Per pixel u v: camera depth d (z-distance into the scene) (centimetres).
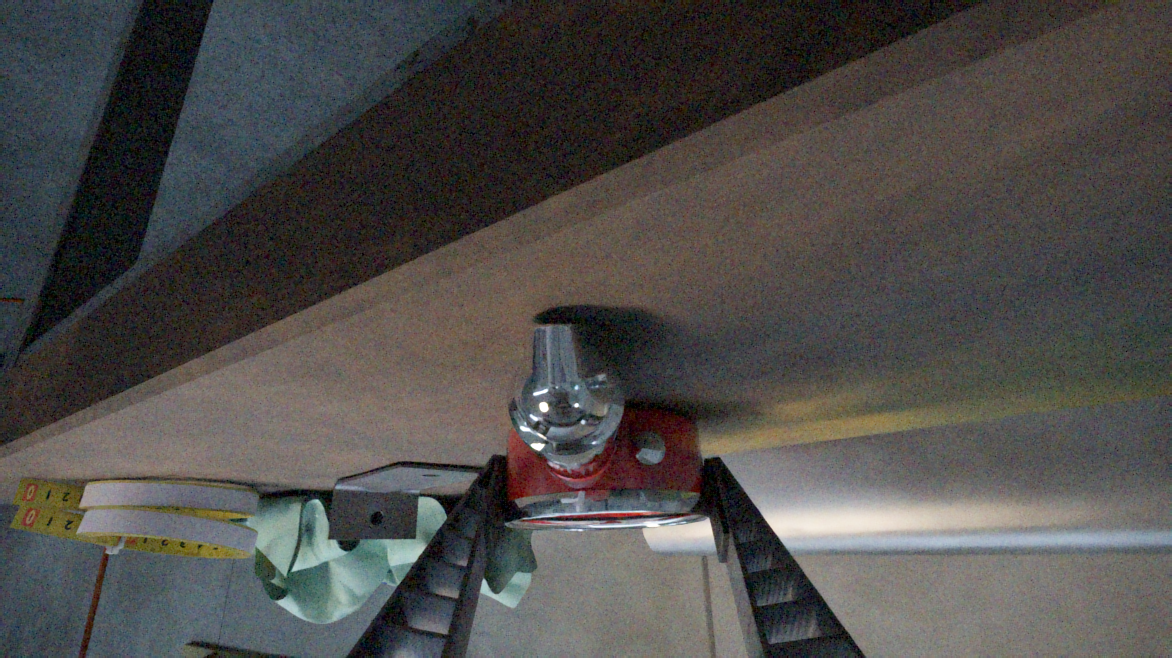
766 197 6.6
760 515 15.8
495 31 9.0
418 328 10.3
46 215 149.1
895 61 5.0
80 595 154.5
